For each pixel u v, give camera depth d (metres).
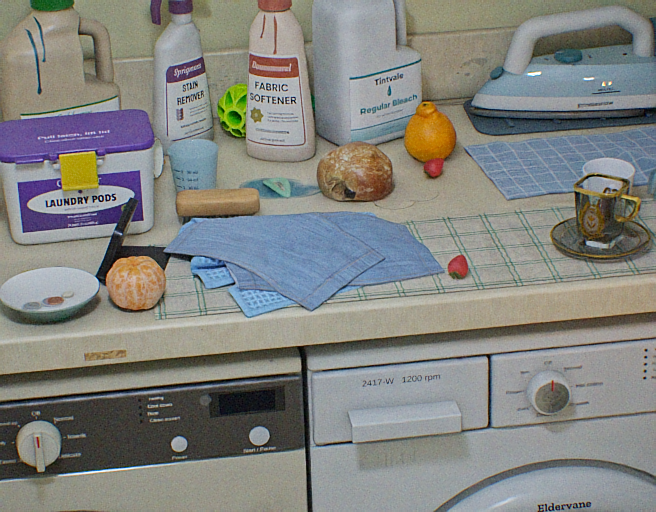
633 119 2.682
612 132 2.652
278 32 2.525
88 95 2.544
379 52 2.582
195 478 2.289
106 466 2.262
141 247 2.349
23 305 2.207
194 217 2.440
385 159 2.480
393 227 2.352
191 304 2.213
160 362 2.239
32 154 2.319
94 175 2.332
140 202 2.375
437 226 2.384
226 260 2.254
